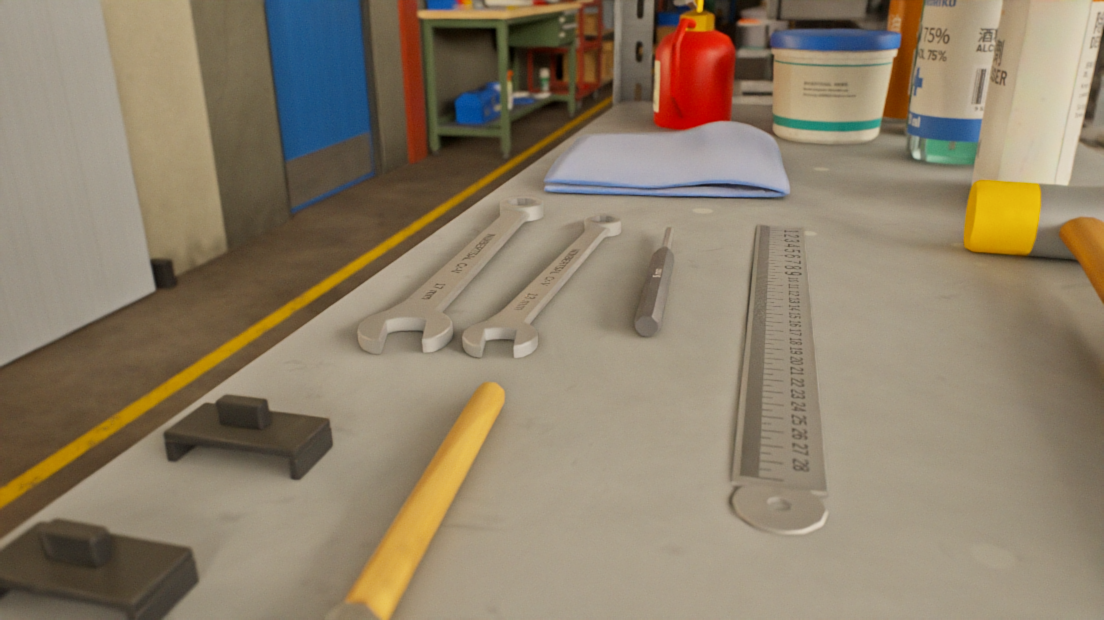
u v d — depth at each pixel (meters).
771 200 0.586
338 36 4.258
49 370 2.412
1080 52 0.501
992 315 0.385
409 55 4.885
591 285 0.427
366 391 0.319
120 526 0.241
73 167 2.604
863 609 0.207
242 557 0.228
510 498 0.253
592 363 0.340
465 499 0.252
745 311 0.392
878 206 0.568
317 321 0.385
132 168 2.916
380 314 0.374
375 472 0.266
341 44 4.294
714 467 0.268
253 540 0.235
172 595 0.208
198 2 3.165
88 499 0.254
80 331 2.679
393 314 0.374
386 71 4.689
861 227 0.521
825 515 0.242
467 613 0.207
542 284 0.412
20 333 2.470
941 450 0.276
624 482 0.260
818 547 0.230
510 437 0.286
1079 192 0.441
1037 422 0.293
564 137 5.872
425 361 0.344
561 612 0.207
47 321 2.559
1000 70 0.531
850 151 0.747
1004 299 0.404
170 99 3.066
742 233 0.511
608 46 8.551
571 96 6.676
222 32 3.313
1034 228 0.444
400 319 0.371
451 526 0.240
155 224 3.047
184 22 3.102
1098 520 0.240
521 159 5.167
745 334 0.367
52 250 2.555
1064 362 0.338
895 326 0.374
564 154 0.662
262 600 0.212
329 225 3.814
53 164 2.531
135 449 0.281
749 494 0.251
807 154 0.736
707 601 0.210
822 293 0.413
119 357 2.491
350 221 3.874
